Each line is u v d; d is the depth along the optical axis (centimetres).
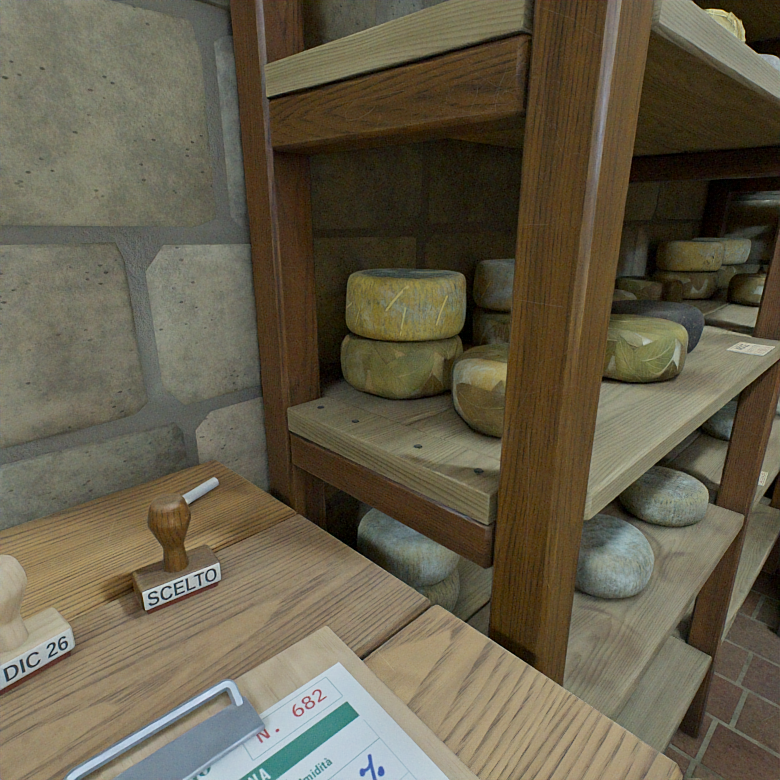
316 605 38.1
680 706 100.8
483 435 52.3
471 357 54.3
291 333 58.2
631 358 66.5
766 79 48.9
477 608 77.5
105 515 49.5
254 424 64.5
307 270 58.0
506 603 42.4
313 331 60.4
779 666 139.8
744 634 149.8
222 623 36.4
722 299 135.4
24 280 44.8
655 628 73.6
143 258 51.5
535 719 29.6
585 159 30.4
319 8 58.3
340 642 34.1
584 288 32.5
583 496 40.2
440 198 79.2
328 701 30.0
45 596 39.1
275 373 60.0
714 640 111.6
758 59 46.1
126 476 54.5
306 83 45.5
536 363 35.6
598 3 28.2
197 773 26.1
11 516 48.0
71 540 45.8
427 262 80.4
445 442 50.6
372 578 40.9
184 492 53.5
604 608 77.2
